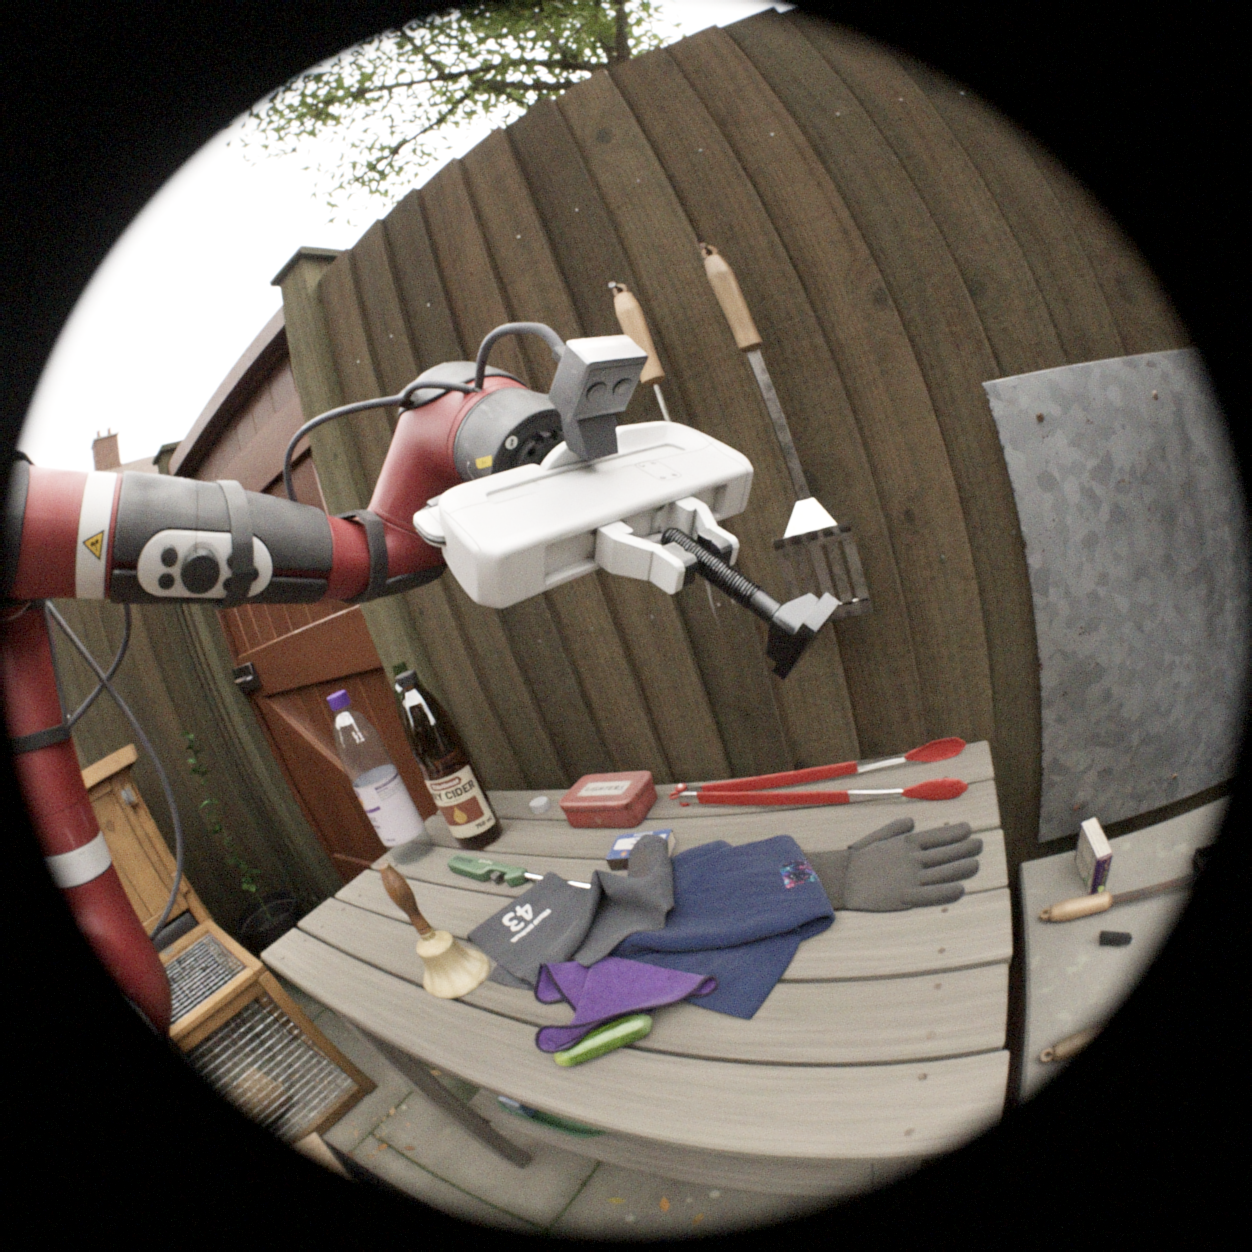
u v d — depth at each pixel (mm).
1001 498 553
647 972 449
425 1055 394
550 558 295
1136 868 463
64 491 211
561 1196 622
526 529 275
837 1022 331
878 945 394
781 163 521
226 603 334
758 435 658
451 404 381
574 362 281
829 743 741
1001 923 344
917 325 537
